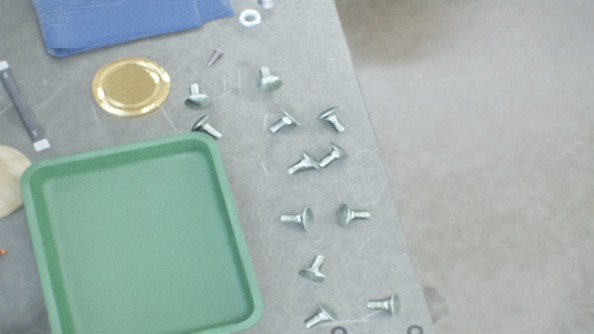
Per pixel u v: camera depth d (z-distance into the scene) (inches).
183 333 33.11
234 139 35.79
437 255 68.52
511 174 70.47
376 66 73.42
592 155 70.91
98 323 33.45
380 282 33.97
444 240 68.87
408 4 75.14
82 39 36.76
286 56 36.89
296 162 35.47
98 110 36.22
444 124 71.81
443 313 67.15
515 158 70.88
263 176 35.30
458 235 68.99
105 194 35.00
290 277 34.05
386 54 73.74
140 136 35.86
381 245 34.41
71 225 34.63
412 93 72.66
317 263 33.73
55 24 36.37
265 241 34.49
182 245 34.35
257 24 37.26
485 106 72.26
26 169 34.03
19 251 34.45
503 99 72.43
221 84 36.53
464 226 69.20
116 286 33.88
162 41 37.15
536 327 66.77
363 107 36.17
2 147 35.44
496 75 73.09
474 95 72.56
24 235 34.64
